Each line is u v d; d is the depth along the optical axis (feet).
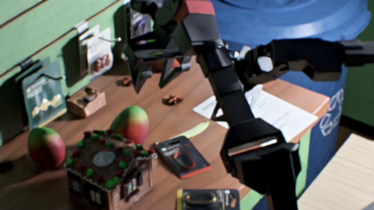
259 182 4.043
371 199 5.720
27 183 5.079
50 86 5.362
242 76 4.752
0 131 5.322
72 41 5.628
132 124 5.174
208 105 5.700
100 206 4.750
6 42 5.087
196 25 4.400
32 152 5.063
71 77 5.755
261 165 3.983
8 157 5.285
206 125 5.494
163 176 5.115
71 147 5.358
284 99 5.745
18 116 5.423
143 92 5.841
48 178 5.115
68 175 4.794
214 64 4.360
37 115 5.340
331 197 5.747
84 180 4.748
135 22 5.966
